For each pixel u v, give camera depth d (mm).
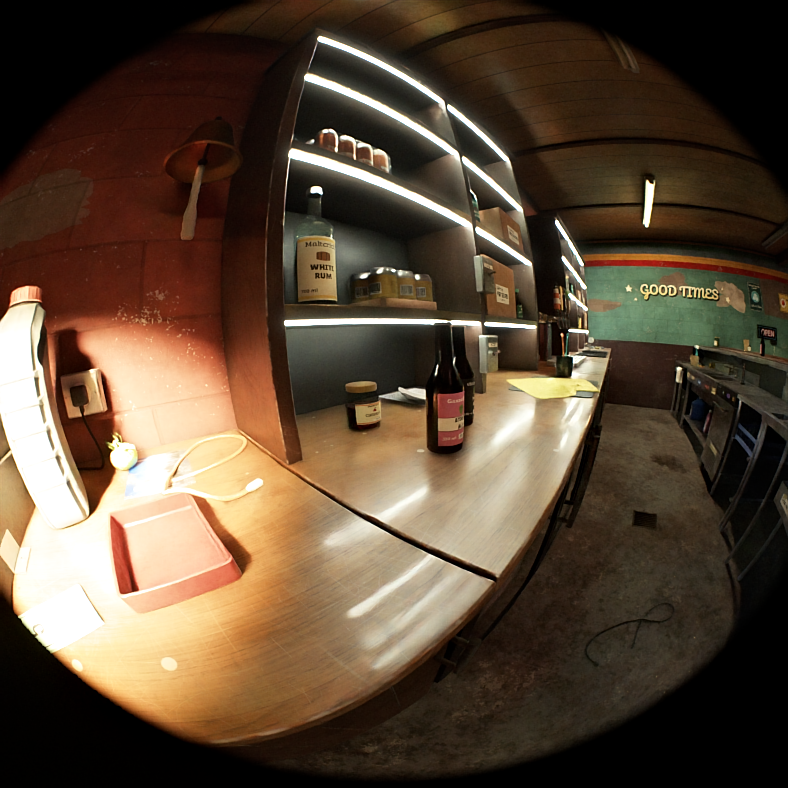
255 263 376
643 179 1147
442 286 876
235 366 517
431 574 189
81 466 310
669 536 779
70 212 211
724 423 932
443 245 835
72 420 317
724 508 690
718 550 450
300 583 177
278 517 276
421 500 311
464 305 837
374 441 514
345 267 763
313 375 735
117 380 398
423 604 155
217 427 573
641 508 1109
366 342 854
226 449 474
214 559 187
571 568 864
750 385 869
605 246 2906
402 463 417
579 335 2936
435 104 641
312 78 285
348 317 469
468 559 203
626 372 3134
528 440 463
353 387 556
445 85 726
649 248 2418
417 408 733
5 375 93
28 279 183
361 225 761
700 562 475
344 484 357
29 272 180
